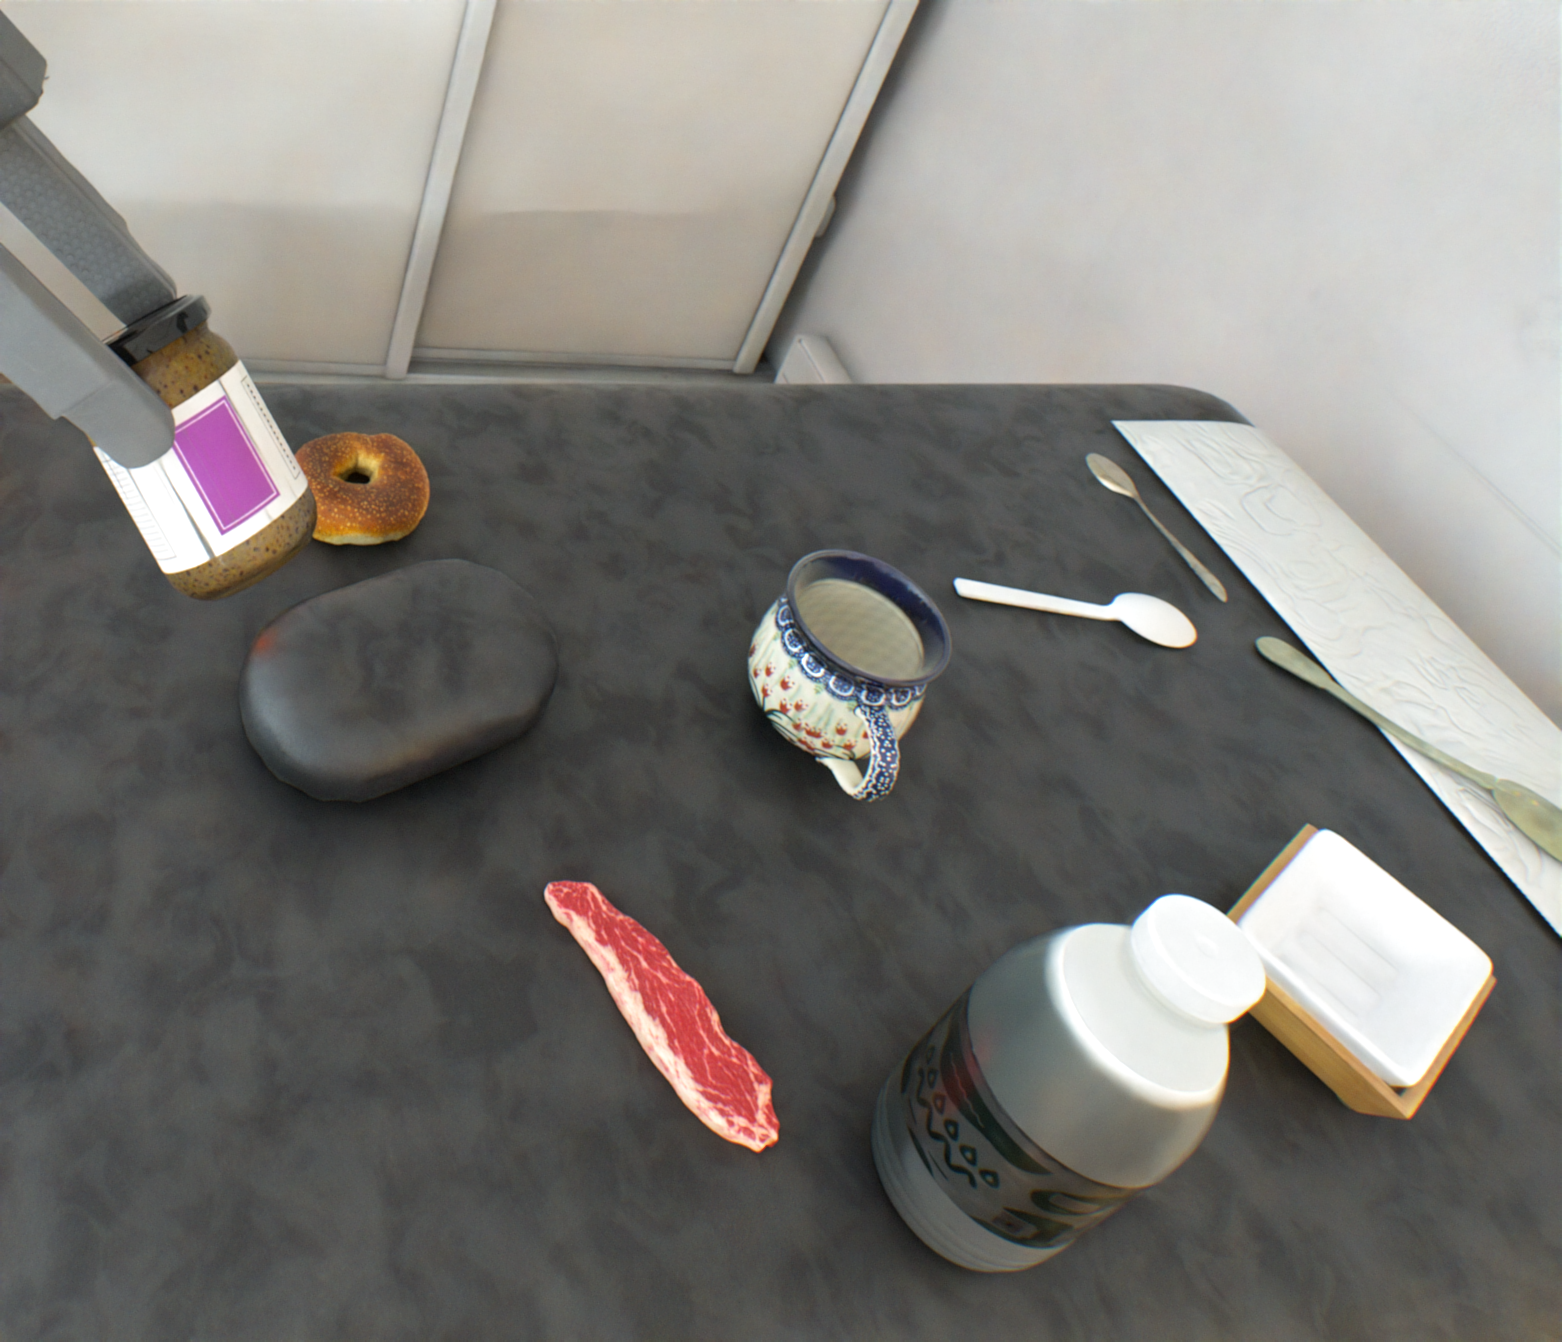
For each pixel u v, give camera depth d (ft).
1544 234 3.360
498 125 6.091
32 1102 1.878
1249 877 2.433
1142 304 4.677
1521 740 2.773
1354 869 2.316
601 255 6.628
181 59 5.587
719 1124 1.947
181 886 2.160
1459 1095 2.156
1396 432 3.722
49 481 2.836
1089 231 4.955
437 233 6.238
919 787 2.498
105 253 1.541
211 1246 1.771
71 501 2.798
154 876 2.167
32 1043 1.940
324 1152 1.876
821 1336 1.786
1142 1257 1.915
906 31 6.208
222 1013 2.007
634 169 6.314
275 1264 1.765
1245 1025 2.207
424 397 3.245
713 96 6.094
